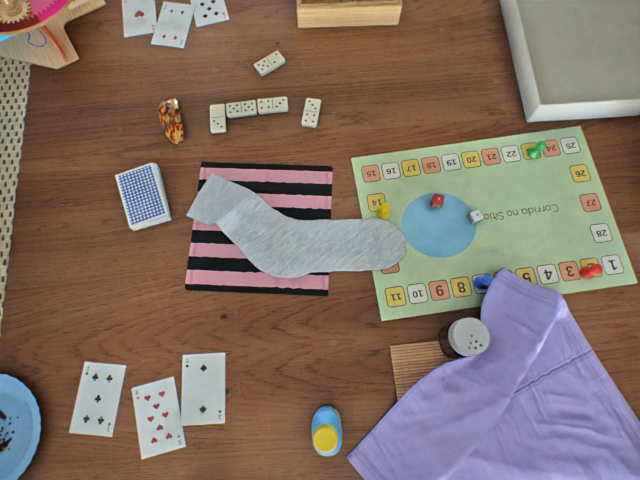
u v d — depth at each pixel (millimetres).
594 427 552
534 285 600
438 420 546
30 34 743
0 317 608
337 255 623
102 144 685
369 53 724
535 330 572
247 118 693
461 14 743
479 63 714
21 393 567
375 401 568
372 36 733
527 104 674
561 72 702
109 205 655
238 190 653
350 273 618
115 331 601
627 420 554
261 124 689
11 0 645
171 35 741
